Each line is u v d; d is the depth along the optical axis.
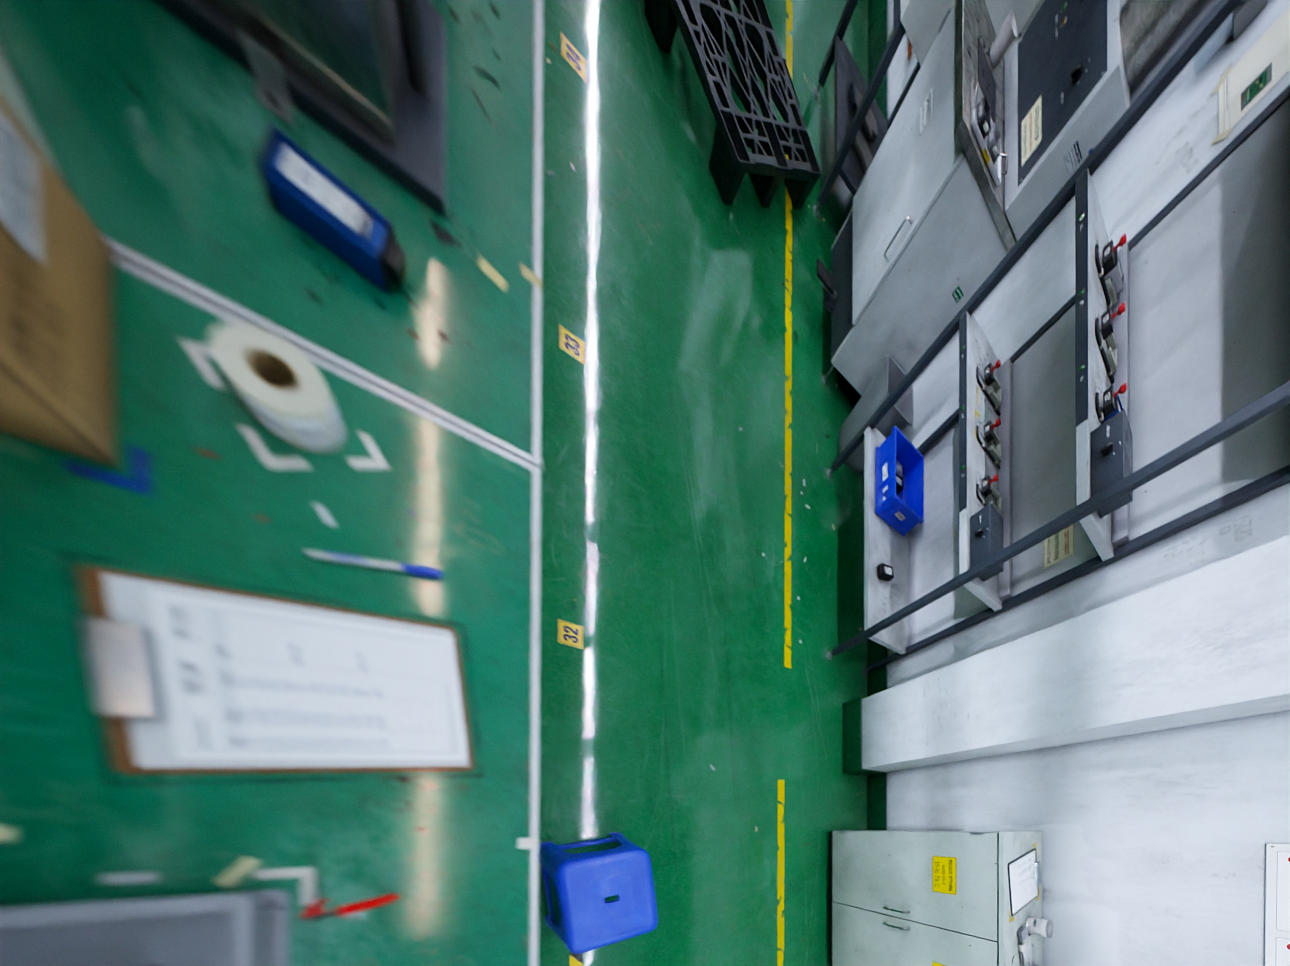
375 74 0.410
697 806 1.614
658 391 1.513
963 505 1.437
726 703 1.703
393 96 0.442
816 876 2.046
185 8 0.370
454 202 0.504
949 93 1.404
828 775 2.104
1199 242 1.148
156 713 0.361
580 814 1.337
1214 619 1.000
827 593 2.102
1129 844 1.307
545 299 1.274
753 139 1.623
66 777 0.339
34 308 0.296
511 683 0.541
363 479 0.452
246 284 0.400
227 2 0.375
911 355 1.944
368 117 0.435
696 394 1.615
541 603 1.265
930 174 1.469
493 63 0.530
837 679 2.151
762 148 1.652
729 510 1.715
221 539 0.390
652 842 1.495
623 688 1.428
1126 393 1.260
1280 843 1.042
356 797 0.448
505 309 0.538
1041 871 1.504
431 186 0.475
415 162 0.466
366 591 0.454
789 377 1.934
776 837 1.878
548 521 1.278
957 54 1.308
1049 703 1.317
